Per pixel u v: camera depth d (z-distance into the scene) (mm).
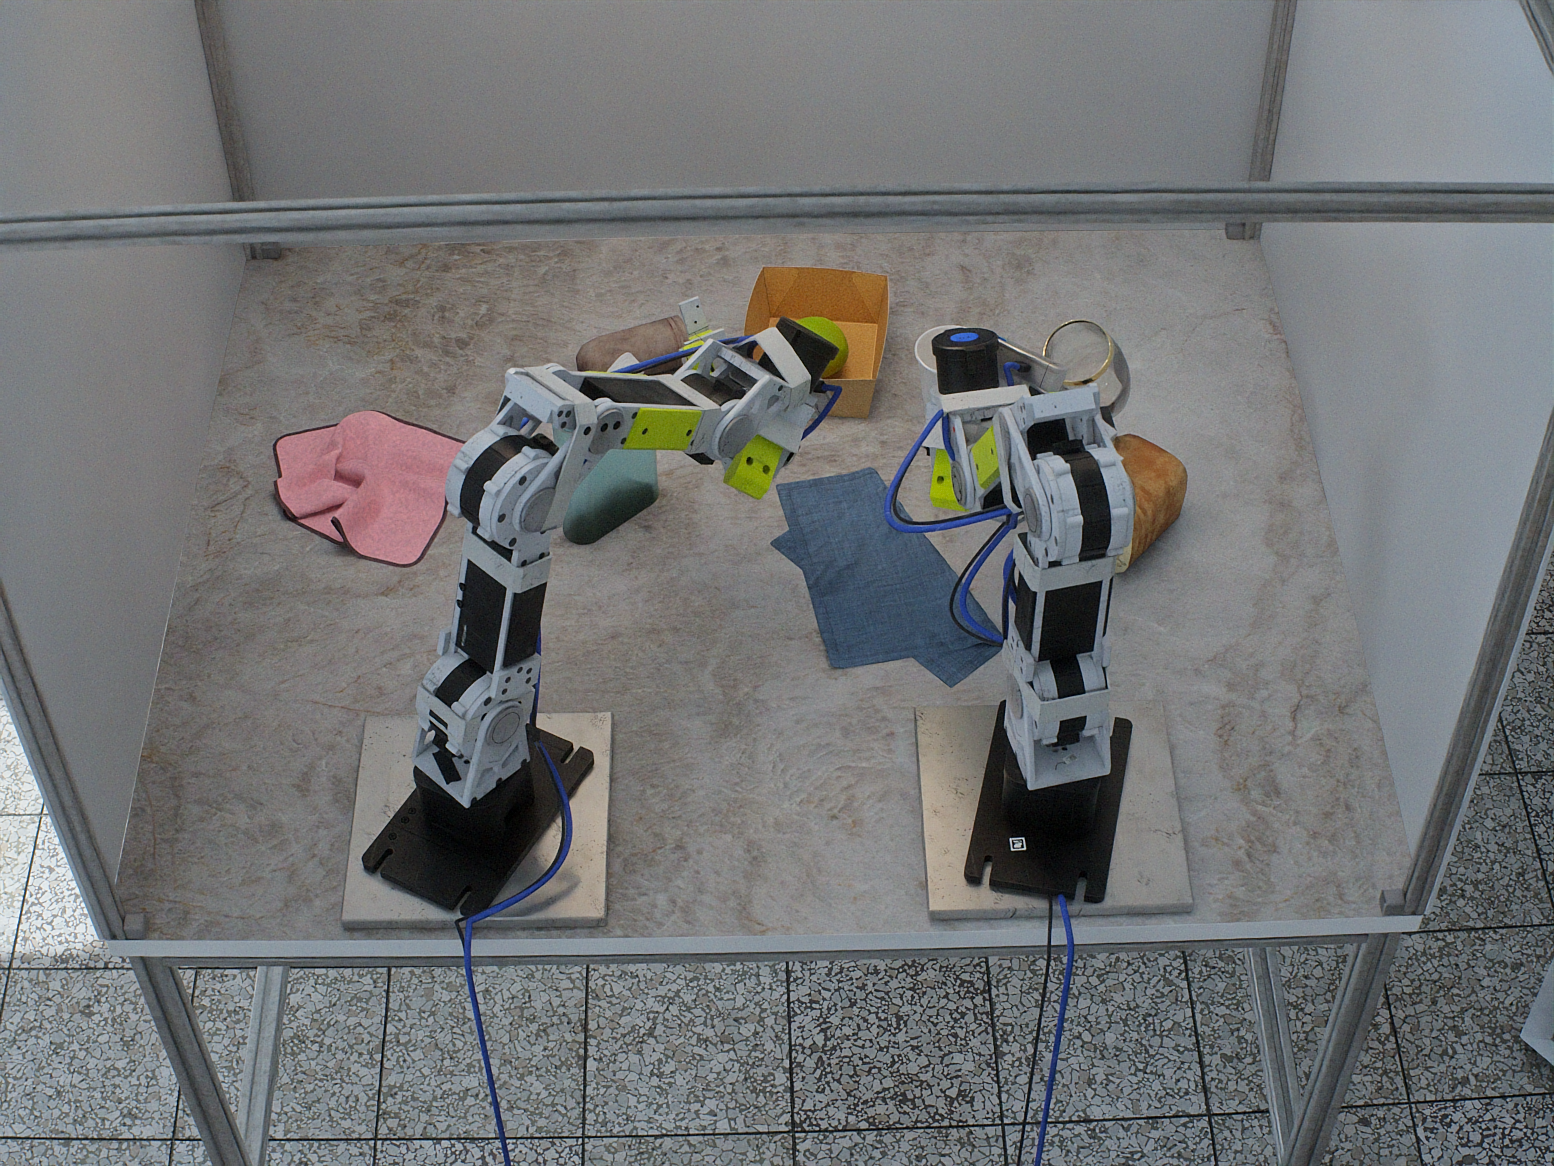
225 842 2162
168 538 2363
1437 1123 2750
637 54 2568
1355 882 2112
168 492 2366
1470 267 1908
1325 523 2423
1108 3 2524
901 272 2707
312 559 2409
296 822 2178
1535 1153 2716
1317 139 2433
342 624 2347
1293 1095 2542
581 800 2173
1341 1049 2270
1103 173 2695
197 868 2142
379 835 2136
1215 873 2123
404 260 2737
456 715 2018
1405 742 2147
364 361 2617
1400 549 2155
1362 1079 2796
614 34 2548
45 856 3055
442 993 2907
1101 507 1861
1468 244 1911
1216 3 2523
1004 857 2109
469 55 2564
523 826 2141
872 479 2463
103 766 2104
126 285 2210
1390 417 2179
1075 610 1983
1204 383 2572
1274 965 2660
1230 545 2404
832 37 2555
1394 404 2164
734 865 2139
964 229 2754
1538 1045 2788
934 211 1504
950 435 2150
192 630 2344
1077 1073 2815
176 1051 2247
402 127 2634
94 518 2094
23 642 1815
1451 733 1996
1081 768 2081
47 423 1953
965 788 2176
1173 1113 2773
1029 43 2562
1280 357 2600
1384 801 2174
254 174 2677
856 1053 2841
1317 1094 2334
